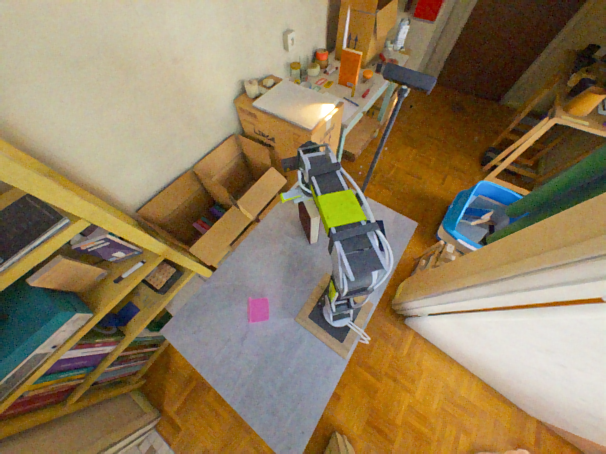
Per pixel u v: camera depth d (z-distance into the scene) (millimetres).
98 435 902
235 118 1211
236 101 1117
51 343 674
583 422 854
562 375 709
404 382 1255
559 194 591
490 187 1560
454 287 826
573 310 519
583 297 502
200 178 1136
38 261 533
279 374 621
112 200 884
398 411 1192
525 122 2361
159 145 931
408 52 1862
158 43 751
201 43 867
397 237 833
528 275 549
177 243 981
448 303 902
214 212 1323
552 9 1891
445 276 969
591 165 514
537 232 606
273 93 1122
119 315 1008
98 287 803
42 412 784
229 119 1179
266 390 603
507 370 943
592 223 473
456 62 2505
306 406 586
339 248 302
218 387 608
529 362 779
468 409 1195
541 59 2128
